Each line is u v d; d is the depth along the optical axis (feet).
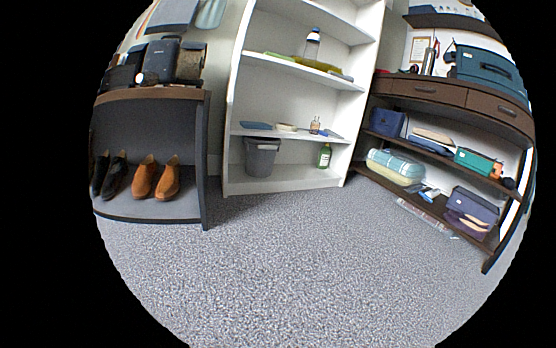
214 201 2.065
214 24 1.706
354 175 4.197
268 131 2.294
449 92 1.937
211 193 2.211
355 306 1.096
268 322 0.856
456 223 1.836
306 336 0.793
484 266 1.248
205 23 1.626
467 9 1.602
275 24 2.232
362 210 2.666
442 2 2.379
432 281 1.331
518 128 1.010
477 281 1.111
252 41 2.193
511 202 1.654
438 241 2.058
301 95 2.972
